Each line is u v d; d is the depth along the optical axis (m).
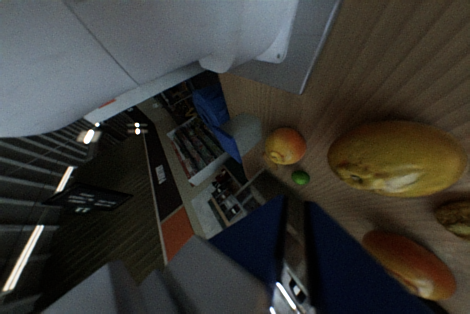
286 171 0.322
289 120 0.197
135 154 4.970
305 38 0.104
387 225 0.169
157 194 3.209
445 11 0.057
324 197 0.255
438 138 0.066
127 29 0.058
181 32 0.075
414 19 0.066
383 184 0.083
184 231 2.417
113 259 2.429
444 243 0.123
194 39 0.084
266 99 0.209
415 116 0.088
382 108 0.101
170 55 0.082
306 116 0.167
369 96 0.103
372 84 0.097
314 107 0.149
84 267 2.477
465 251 0.112
